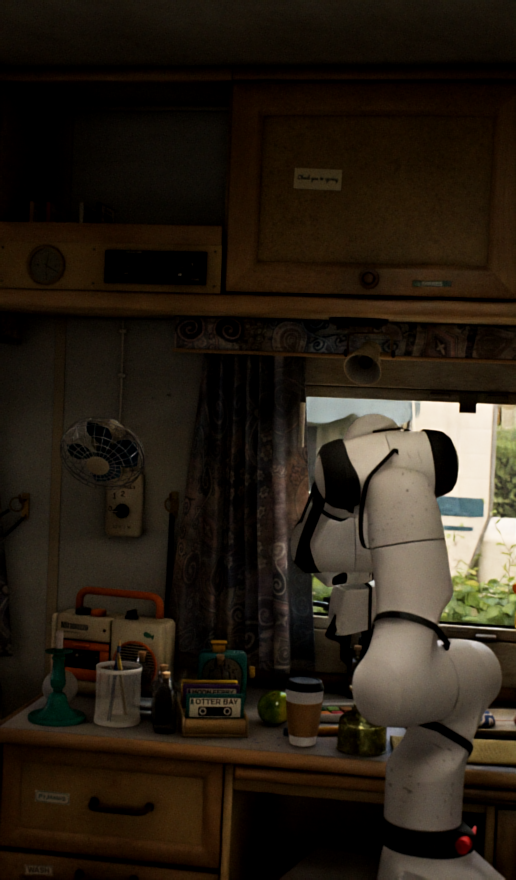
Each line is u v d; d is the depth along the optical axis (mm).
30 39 2148
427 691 1731
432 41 2062
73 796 2182
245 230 2274
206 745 2125
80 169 2633
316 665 2550
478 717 1805
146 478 2629
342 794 2096
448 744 1793
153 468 2626
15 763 2191
